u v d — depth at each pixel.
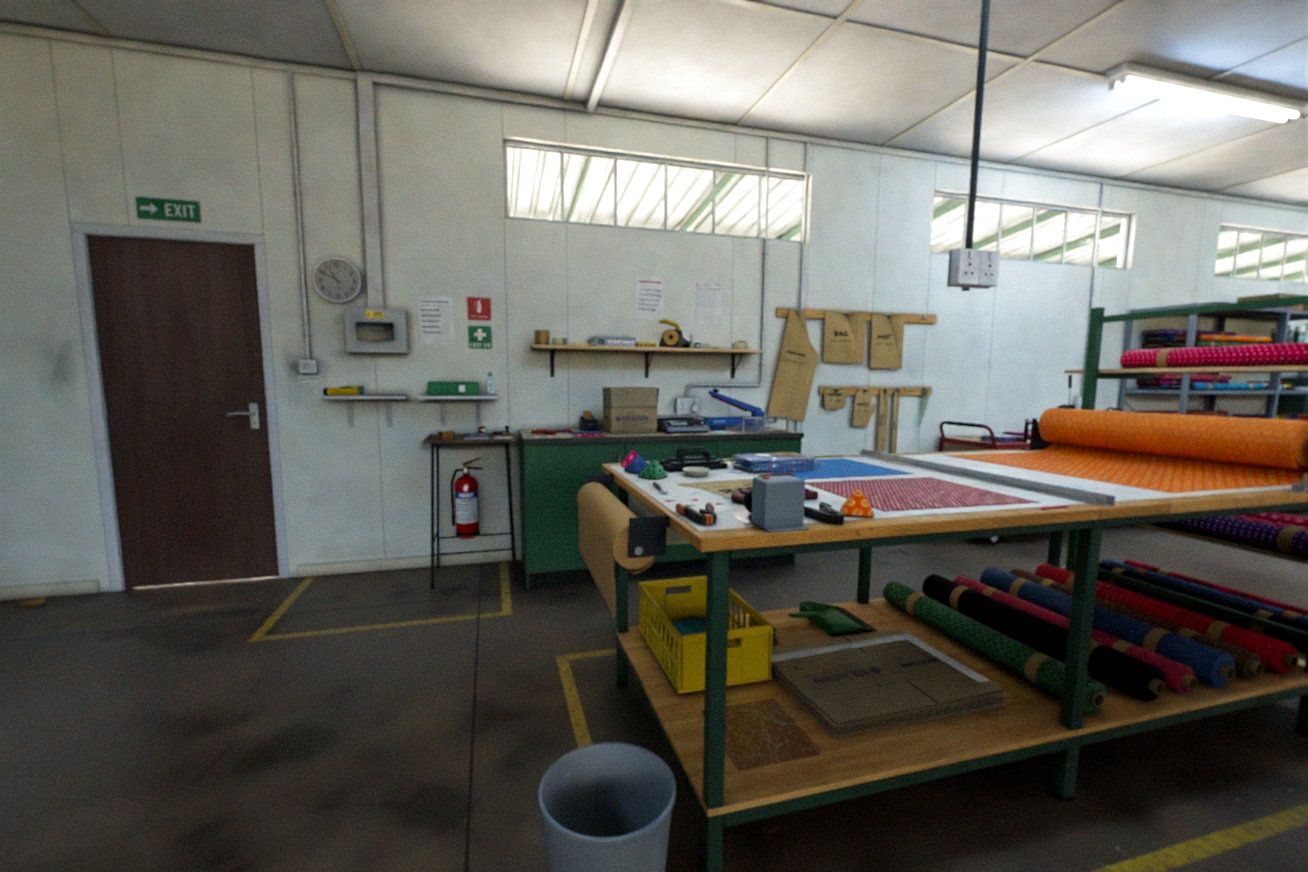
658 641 2.013
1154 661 1.879
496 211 3.560
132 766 1.781
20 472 3.054
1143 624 2.071
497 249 3.588
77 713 2.060
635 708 2.114
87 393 3.095
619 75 3.275
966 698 1.720
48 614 2.916
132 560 3.256
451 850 1.471
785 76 3.258
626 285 3.841
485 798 1.655
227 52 3.069
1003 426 4.884
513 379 3.708
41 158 2.926
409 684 2.270
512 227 3.597
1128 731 1.693
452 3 2.658
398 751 1.861
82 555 3.174
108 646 2.574
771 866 1.429
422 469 3.618
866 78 3.290
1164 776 1.766
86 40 2.906
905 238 4.398
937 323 4.572
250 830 1.532
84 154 2.972
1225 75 3.217
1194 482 1.882
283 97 3.183
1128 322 5.143
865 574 2.528
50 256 2.983
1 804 1.619
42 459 3.074
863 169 4.229
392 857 1.449
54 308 3.013
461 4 2.664
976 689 1.762
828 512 1.350
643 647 2.116
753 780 1.414
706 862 1.338
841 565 3.777
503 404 3.709
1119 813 1.613
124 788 1.686
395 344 3.420
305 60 3.142
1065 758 1.645
